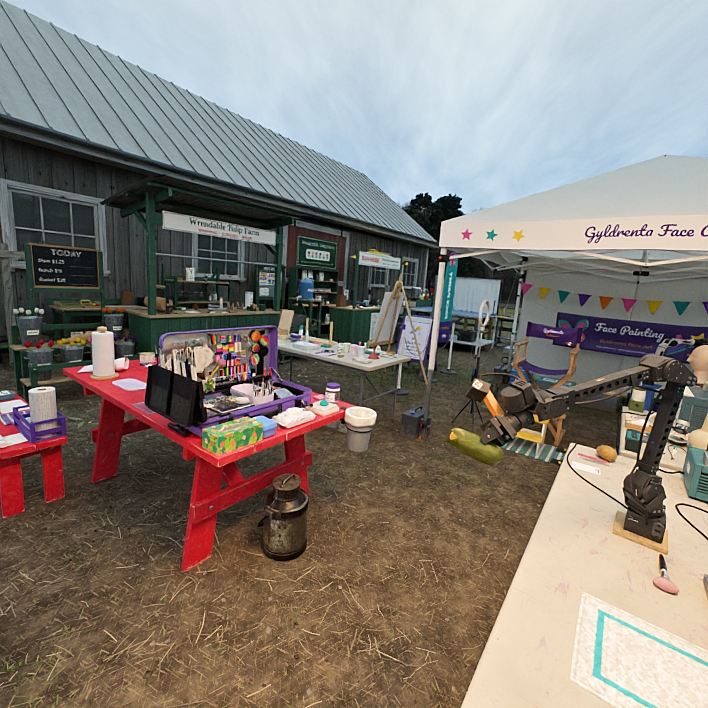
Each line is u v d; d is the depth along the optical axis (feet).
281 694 4.294
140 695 4.191
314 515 7.611
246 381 7.074
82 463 8.848
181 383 5.061
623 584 3.194
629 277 16.464
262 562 6.240
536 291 18.765
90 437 10.184
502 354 28.804
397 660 4.762
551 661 2.475
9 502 6.852
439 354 26.841
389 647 4.940
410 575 6.206
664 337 15.780
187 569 5.934
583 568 3.344
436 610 5.563
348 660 4.730
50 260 12.963
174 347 5.959
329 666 4.640
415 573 6.257
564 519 4.060
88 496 7.626
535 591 3.043
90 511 7.174
